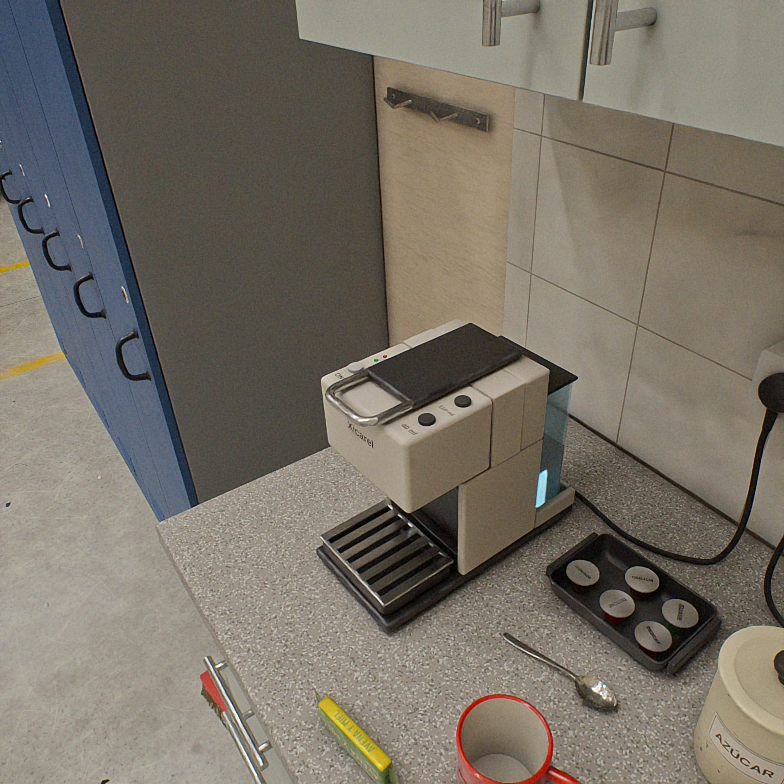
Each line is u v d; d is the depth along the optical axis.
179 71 1.044
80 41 0.956
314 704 0.716
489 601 0.812
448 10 0.538
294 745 0.682
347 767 0.662
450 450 0.691
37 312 3.428
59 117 1.120
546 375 0.737
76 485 2.370
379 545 0.857
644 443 0.981
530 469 0.802
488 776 0.644
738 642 0.609
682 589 0.784
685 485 0.945
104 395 2.109
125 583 2.013
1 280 3.752
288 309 1.348
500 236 1.097
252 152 1.165
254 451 1.462
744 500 0.872
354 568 0.801
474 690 0.721
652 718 0.689
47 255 1.653
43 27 0.980
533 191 0.988
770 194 0.709
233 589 0.841
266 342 1.354
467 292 1.225
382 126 1.262
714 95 0.387
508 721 0.628
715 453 0.883
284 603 0.821
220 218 1.186
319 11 0.689
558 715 0.695
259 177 1.192
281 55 1.118
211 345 1.288
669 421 0.928
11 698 1.730
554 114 0.906
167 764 1.580
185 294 1.213
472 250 1.170
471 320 1.245
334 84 1.191
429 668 0.744
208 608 0.820
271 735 0.694
